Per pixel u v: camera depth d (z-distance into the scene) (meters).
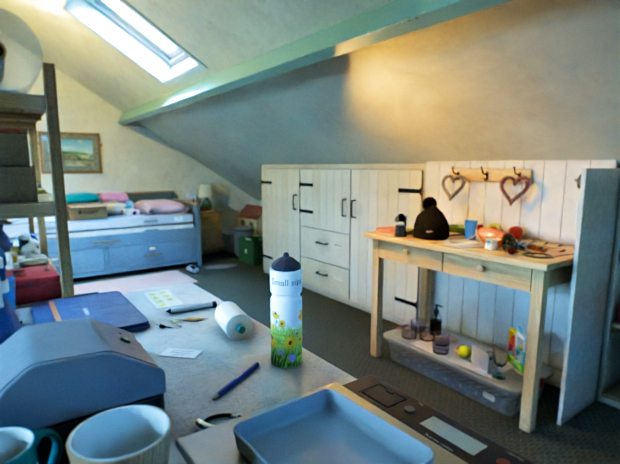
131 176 5.315
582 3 1.341
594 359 2.037
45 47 4.203
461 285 2.679
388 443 0.530
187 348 0.941
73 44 3.769
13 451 0.492
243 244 5.193
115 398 0.587
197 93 3.130
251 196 6.286
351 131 2.899
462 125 2.251
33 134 1.983
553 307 2.236
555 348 2.246
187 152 5.568
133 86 4.094
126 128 5.212
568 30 1.452
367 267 3.341
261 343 0.968
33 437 0.472
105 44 3.438
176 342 0.973
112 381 0.582
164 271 4.755
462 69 1.865
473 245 2.051
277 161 4.223
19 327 0.699
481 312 2.583
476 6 1.360
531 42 1.568
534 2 1.414
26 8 3.483
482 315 2.579
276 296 0.832
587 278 1.871
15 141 1.311
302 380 0.800
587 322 1.932
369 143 2.943
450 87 2.013
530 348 1.820
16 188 1.310
